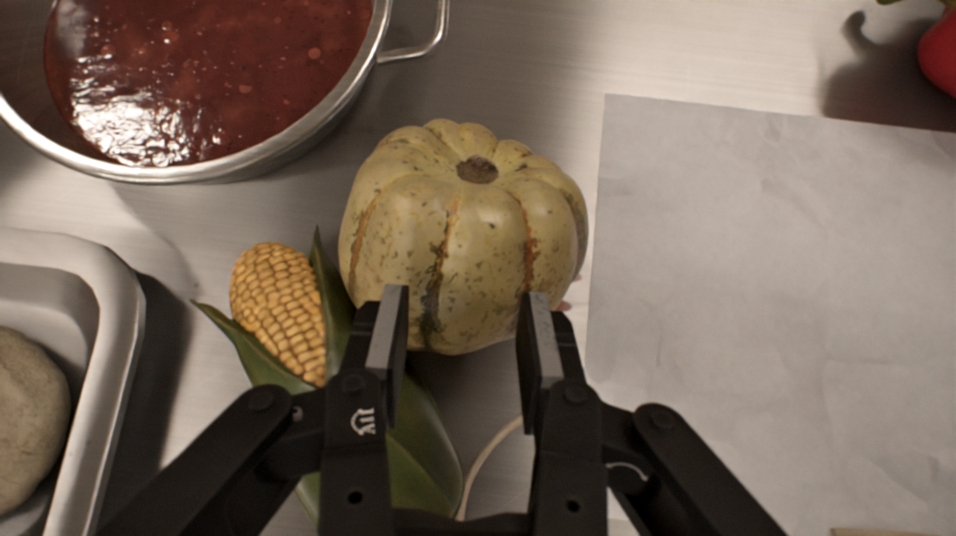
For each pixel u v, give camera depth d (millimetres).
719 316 246
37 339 239
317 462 115
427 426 191
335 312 194
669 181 261
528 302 146
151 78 259
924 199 261
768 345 243
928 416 237
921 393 239
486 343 184
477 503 226
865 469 231
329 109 224
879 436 234
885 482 230
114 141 251
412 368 219
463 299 164
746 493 99
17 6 250
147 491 90
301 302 193
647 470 112
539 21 282
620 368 240
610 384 238
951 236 256
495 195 163
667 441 107
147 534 84
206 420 233
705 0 286
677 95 272
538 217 167
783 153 265
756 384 239
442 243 159
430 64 275
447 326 172
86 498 204
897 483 230
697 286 249
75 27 265
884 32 283
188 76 260
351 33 267
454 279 161
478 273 160
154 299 245
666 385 238
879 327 246
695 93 273
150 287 246
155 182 216
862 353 243
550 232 168
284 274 199
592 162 263
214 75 260
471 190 164
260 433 102
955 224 258
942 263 253
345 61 263
